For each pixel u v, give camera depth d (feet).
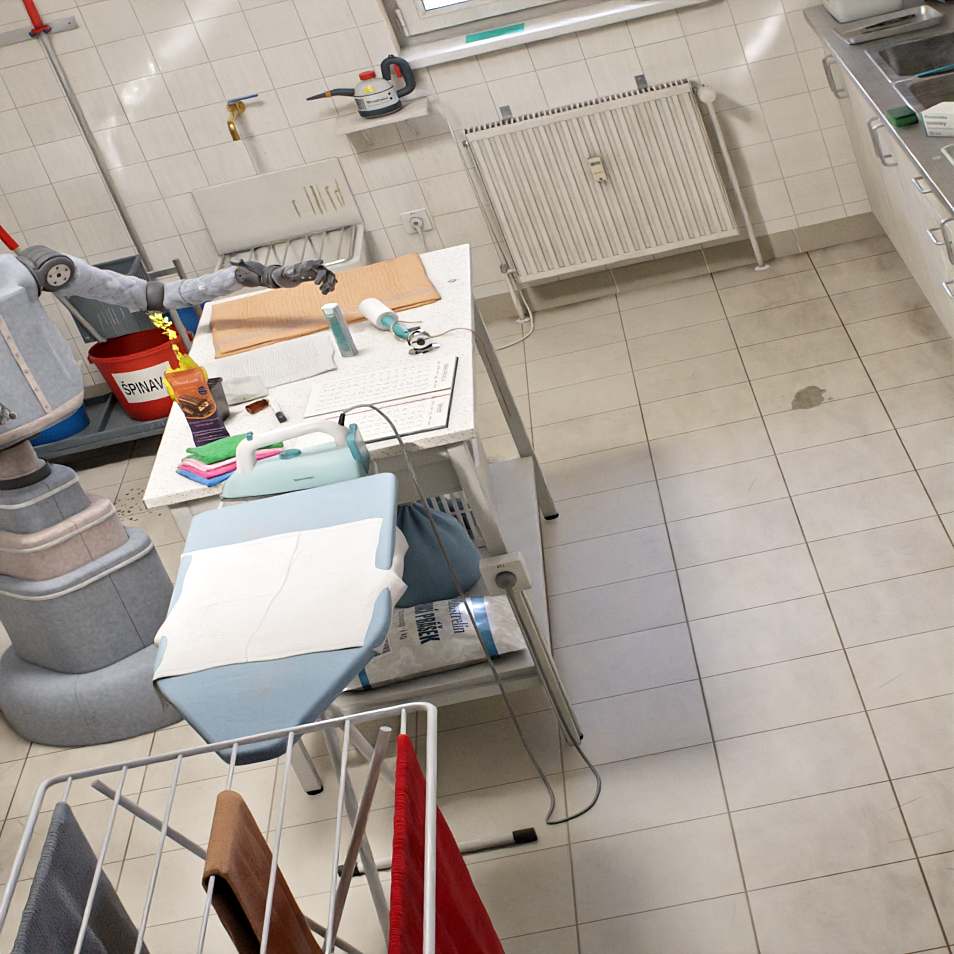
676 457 20.915
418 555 17.309
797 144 24.812
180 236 25.238
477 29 24.806
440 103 24.281
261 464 14.939
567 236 24.855
